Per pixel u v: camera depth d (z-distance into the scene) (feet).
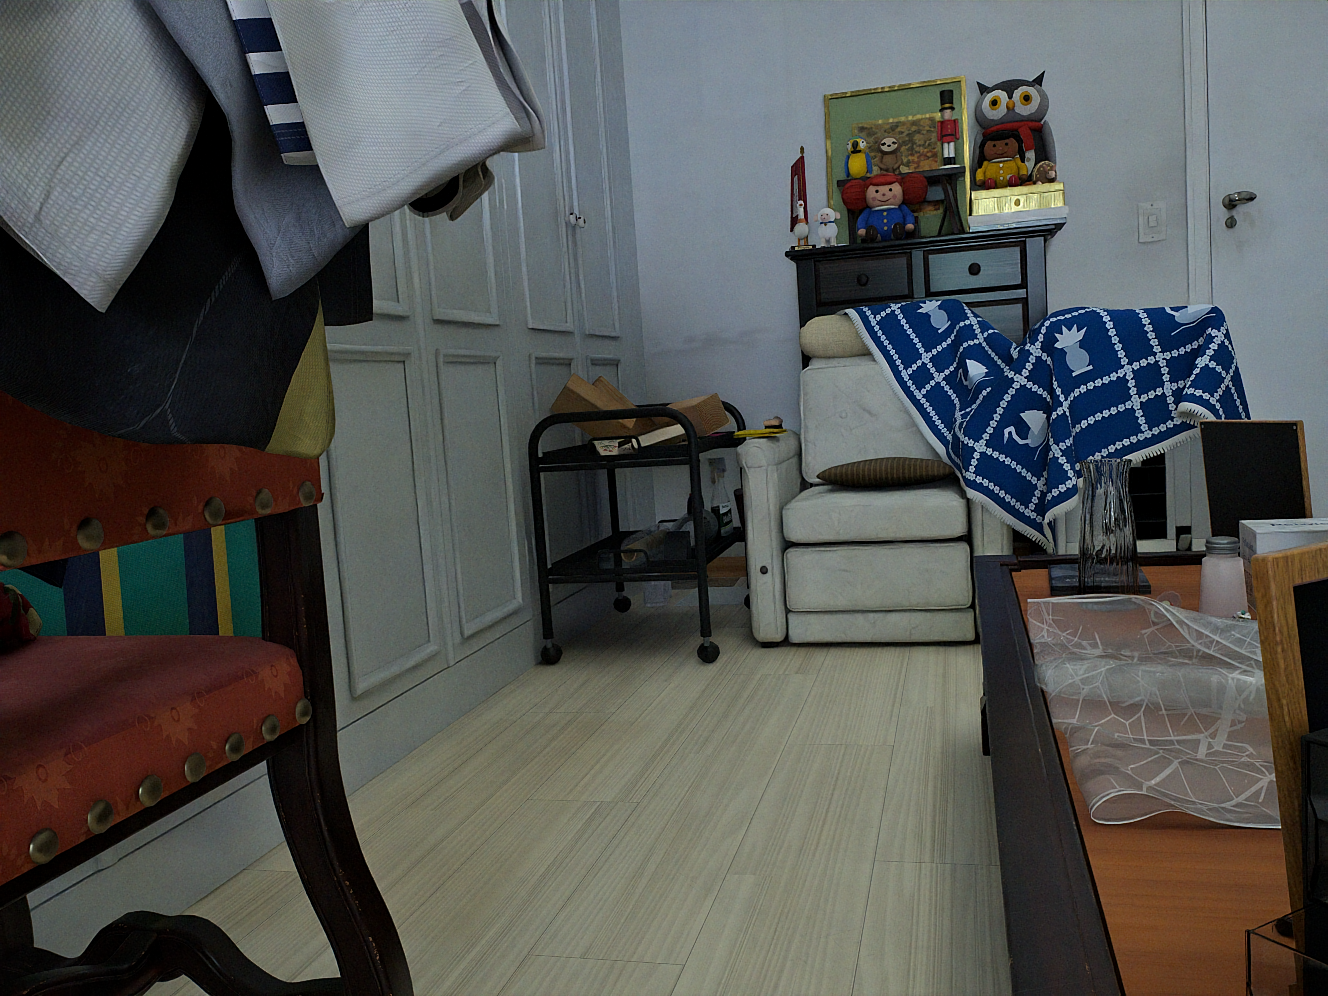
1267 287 11.141
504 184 8.958
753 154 12.254
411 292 7.374
